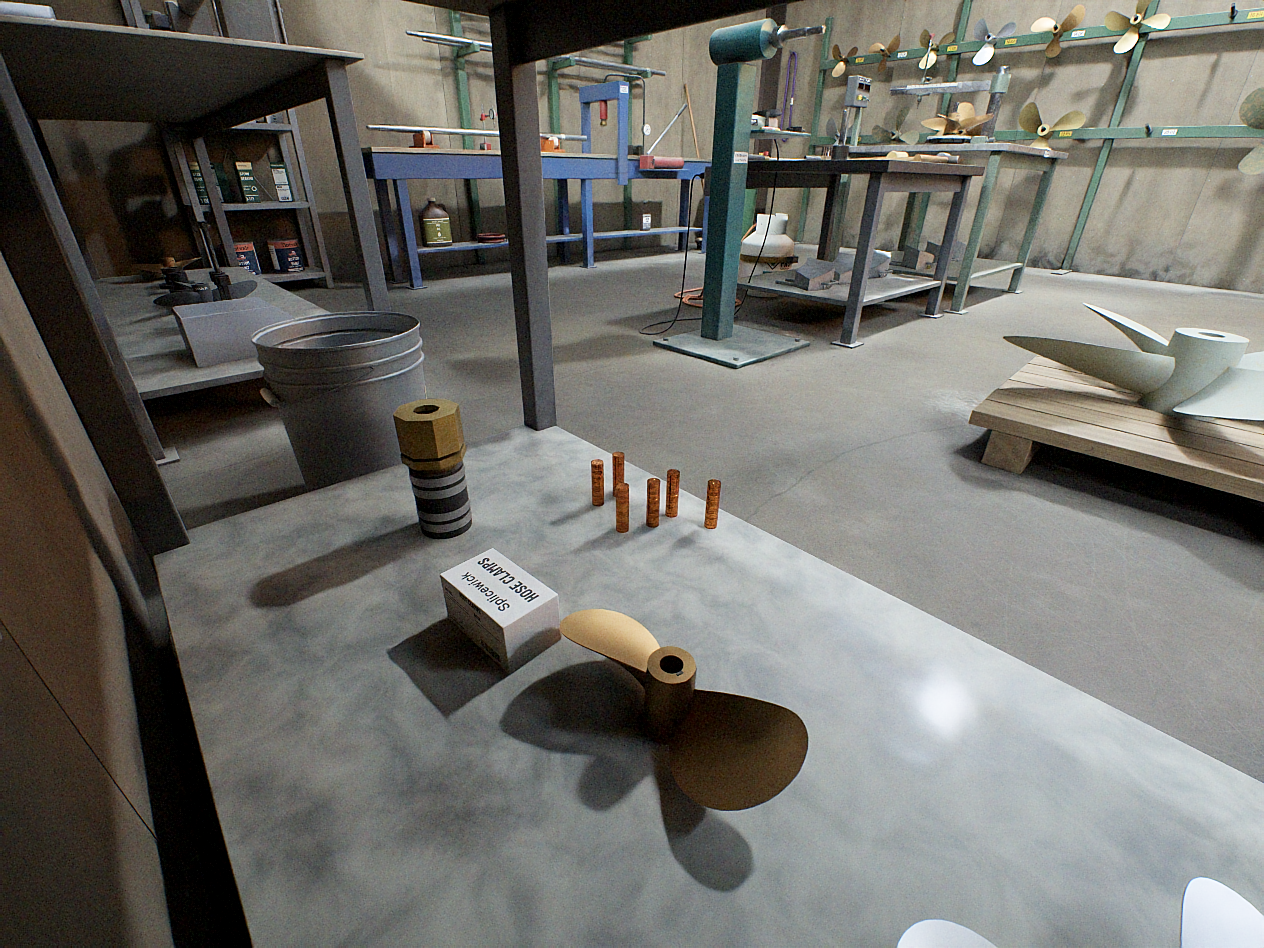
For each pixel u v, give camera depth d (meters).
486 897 0.391
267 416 1.643
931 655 0.596
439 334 2.498
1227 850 0.416
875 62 4.954
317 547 0.762
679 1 0.614
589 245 4.263
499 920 0.379
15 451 0.528
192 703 0.533
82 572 0.594
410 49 3.649
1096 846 0.421
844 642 0.612
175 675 0.788
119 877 0.356
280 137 3.329
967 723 0.520
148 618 0.880
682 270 4.248
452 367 2.070
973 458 1.426
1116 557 1.052
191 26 1.637
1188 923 0.325
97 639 0.544
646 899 0.391
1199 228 3.858
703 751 0.460
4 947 0.217
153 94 1.834
